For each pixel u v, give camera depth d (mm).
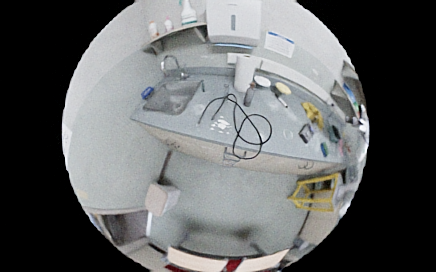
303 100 513
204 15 216
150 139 818
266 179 1021
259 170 902
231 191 991
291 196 808
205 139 397
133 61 345
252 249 402
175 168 1162
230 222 762
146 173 772
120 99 382
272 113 440
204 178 1093
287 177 979
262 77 497
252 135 382
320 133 353
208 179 1085
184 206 893
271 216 717
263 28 227
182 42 427
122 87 363
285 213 680
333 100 278
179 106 702
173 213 822
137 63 392
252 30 221
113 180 327
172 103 732
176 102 733
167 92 734
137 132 630
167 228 661
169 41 408
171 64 627
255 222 714
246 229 670
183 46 462
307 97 481
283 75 450
